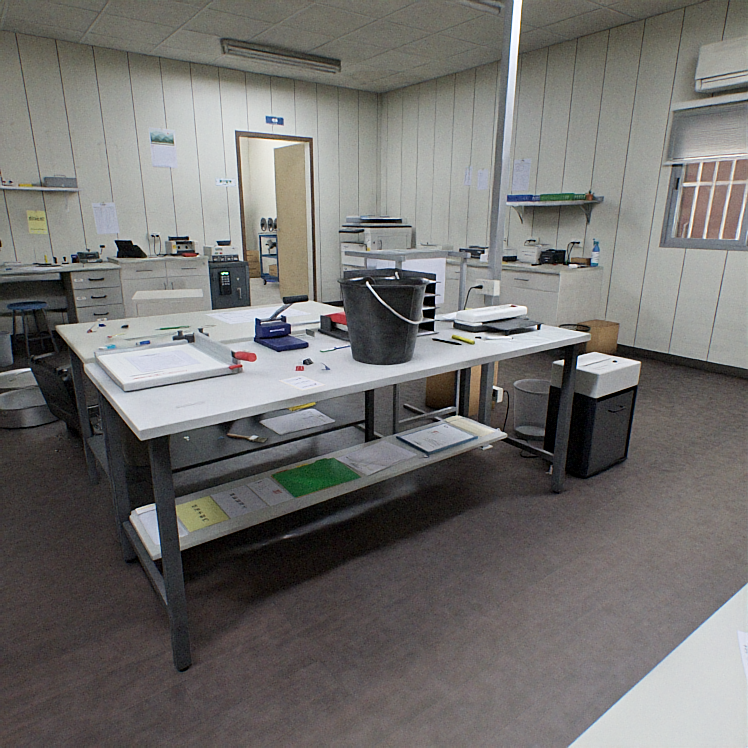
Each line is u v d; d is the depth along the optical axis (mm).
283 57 5259
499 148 2520
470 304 5499
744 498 2435
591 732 525
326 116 6654
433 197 6583
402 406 3572
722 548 2071
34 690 1449
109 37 4847
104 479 2584
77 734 1328
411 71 5933
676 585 1863
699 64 3923
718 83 3862
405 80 6332
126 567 1945
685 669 598
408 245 6894
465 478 2603
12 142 4925
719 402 3672
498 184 2558
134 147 5504
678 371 4391
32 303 4752
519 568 1945
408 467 2294
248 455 2842
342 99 6727
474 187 6042
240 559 1990
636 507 2354
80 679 1482
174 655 1498
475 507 2346
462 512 2307
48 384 2868
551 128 5168
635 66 4471
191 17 4340
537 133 5297
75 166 5246
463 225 6266
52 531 2164
